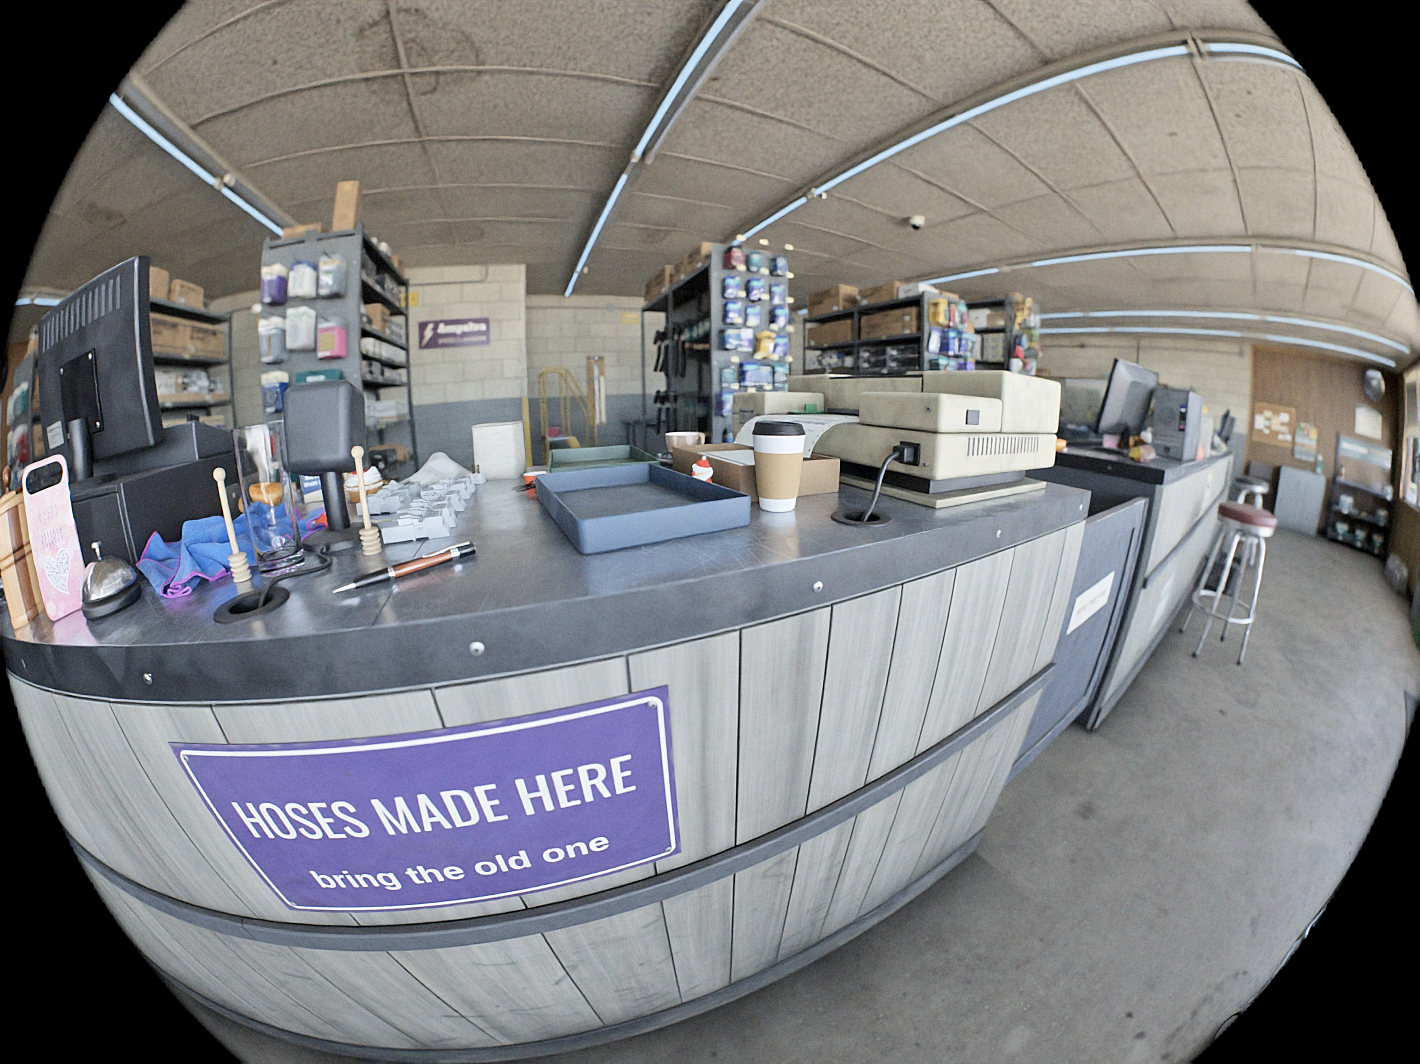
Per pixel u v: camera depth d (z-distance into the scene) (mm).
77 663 102
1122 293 3564
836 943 681
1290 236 1043
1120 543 988
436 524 430
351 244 1647
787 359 2978
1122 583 1065
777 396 877
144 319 252
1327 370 2326
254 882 199
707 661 359
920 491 587
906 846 661
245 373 2946
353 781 245
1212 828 623
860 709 468
